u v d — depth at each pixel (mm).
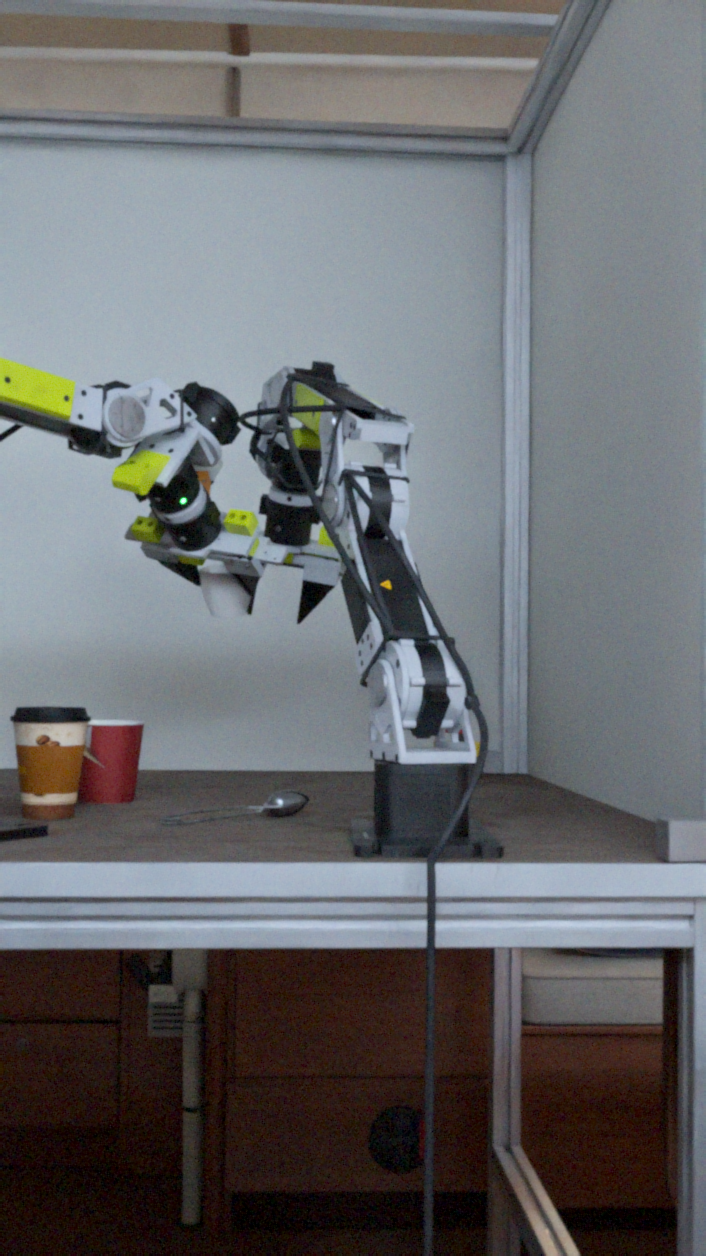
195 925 1098
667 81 1408
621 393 1572
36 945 1078
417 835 1182
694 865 1109
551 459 1953
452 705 1214
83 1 1750
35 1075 2499
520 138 2074
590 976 2252
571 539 1818
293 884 1085
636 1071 2263
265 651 2113
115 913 1083
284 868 1085
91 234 2117
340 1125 2241
